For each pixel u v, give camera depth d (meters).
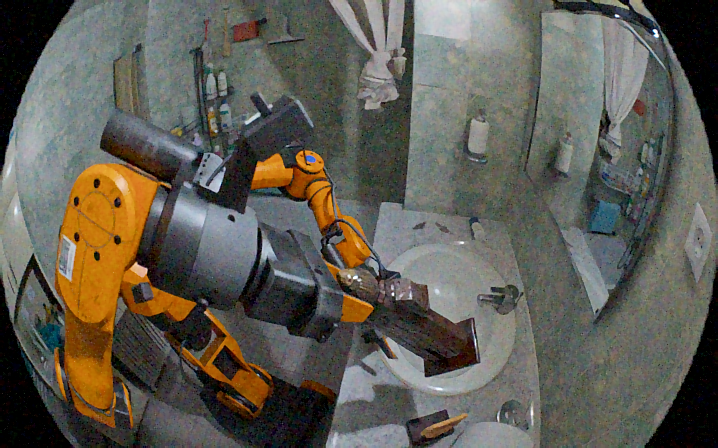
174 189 0.168
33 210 0.460
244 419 1.110
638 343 0.228
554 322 0.620
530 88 0.839
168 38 1.054
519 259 0.978
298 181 0.764
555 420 0.417
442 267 1.063
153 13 0.801
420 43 0.848
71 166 0.799
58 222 0.729
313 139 1.870
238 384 0.793
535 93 0.813
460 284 1.020
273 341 1.713
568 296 0.574
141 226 0.146
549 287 0.698
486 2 0.675
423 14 0.773
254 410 0.842
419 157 1.118
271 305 0.210
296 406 1.197
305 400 1.195
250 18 1.377
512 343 0.715
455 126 1.013
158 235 0.152
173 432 1.019
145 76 1.015
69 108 0.632
